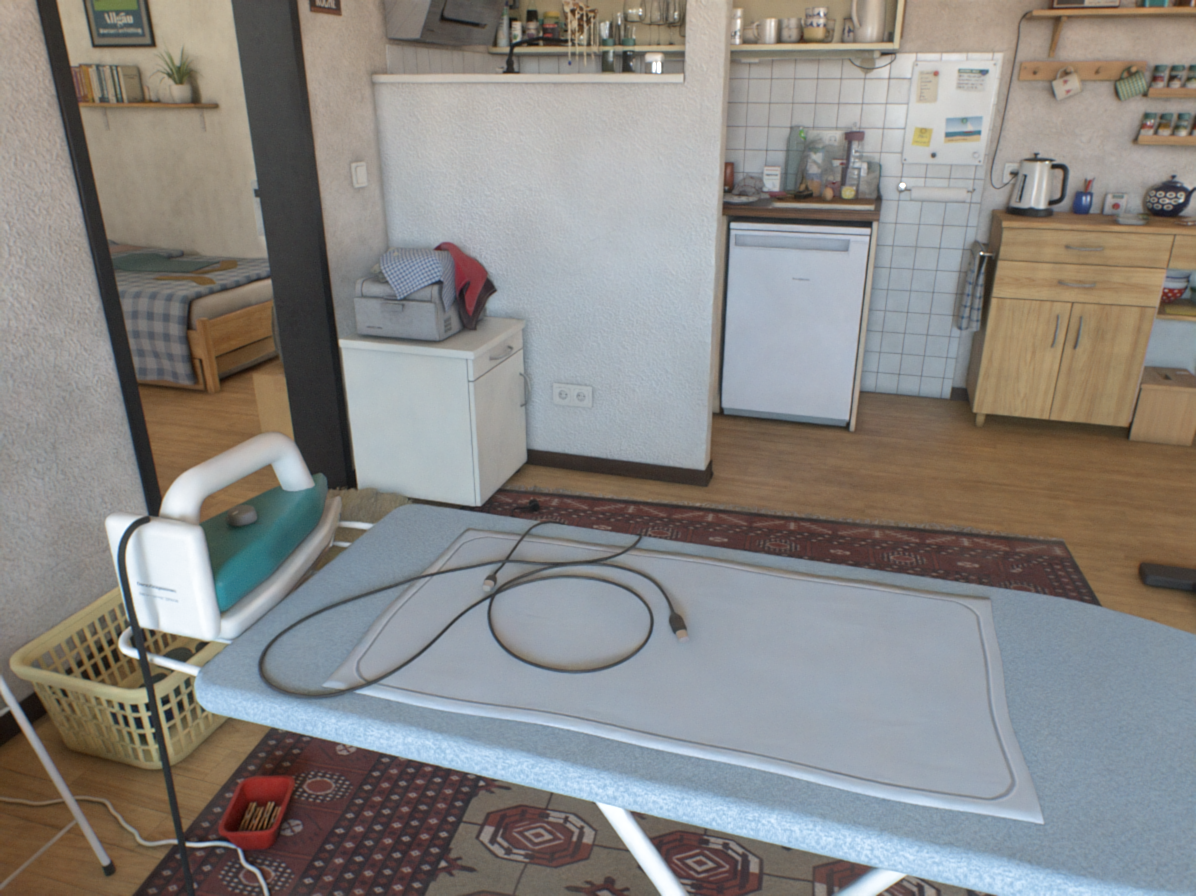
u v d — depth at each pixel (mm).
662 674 753
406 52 3220
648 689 734
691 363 3086
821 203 3473
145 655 789
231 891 1587
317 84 2761
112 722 1826
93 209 2017
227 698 733
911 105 3745
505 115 2960
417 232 3212
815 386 3715
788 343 3683
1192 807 616
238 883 1603
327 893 1583
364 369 2949
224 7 4515
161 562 781
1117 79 3501
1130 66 3444
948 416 3935
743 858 1658
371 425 3024
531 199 3040
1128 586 2586
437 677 748
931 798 621
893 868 595
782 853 1669
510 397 3161
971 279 3631
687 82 2753
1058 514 3025
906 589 882
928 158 3800
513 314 3218
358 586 887
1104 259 3391
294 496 951
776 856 1663
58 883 1608
